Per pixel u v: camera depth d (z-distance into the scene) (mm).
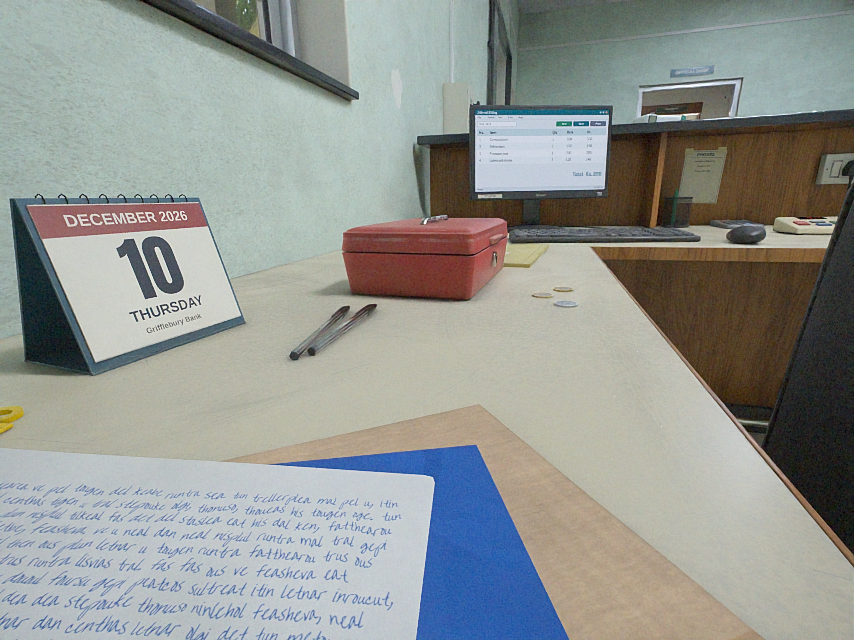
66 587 135
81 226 319
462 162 1687
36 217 297
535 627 120
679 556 148
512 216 1693
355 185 1112
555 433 224
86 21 460
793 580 139
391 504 167
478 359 326
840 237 280
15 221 298
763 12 5012
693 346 1652
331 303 507
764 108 5230
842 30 4890
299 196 863
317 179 927
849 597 134
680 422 233
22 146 410
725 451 207
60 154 441
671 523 163
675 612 124
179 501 171
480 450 203
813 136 1401
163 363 330
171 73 562
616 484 184
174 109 569
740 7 5049
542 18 5552
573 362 318
